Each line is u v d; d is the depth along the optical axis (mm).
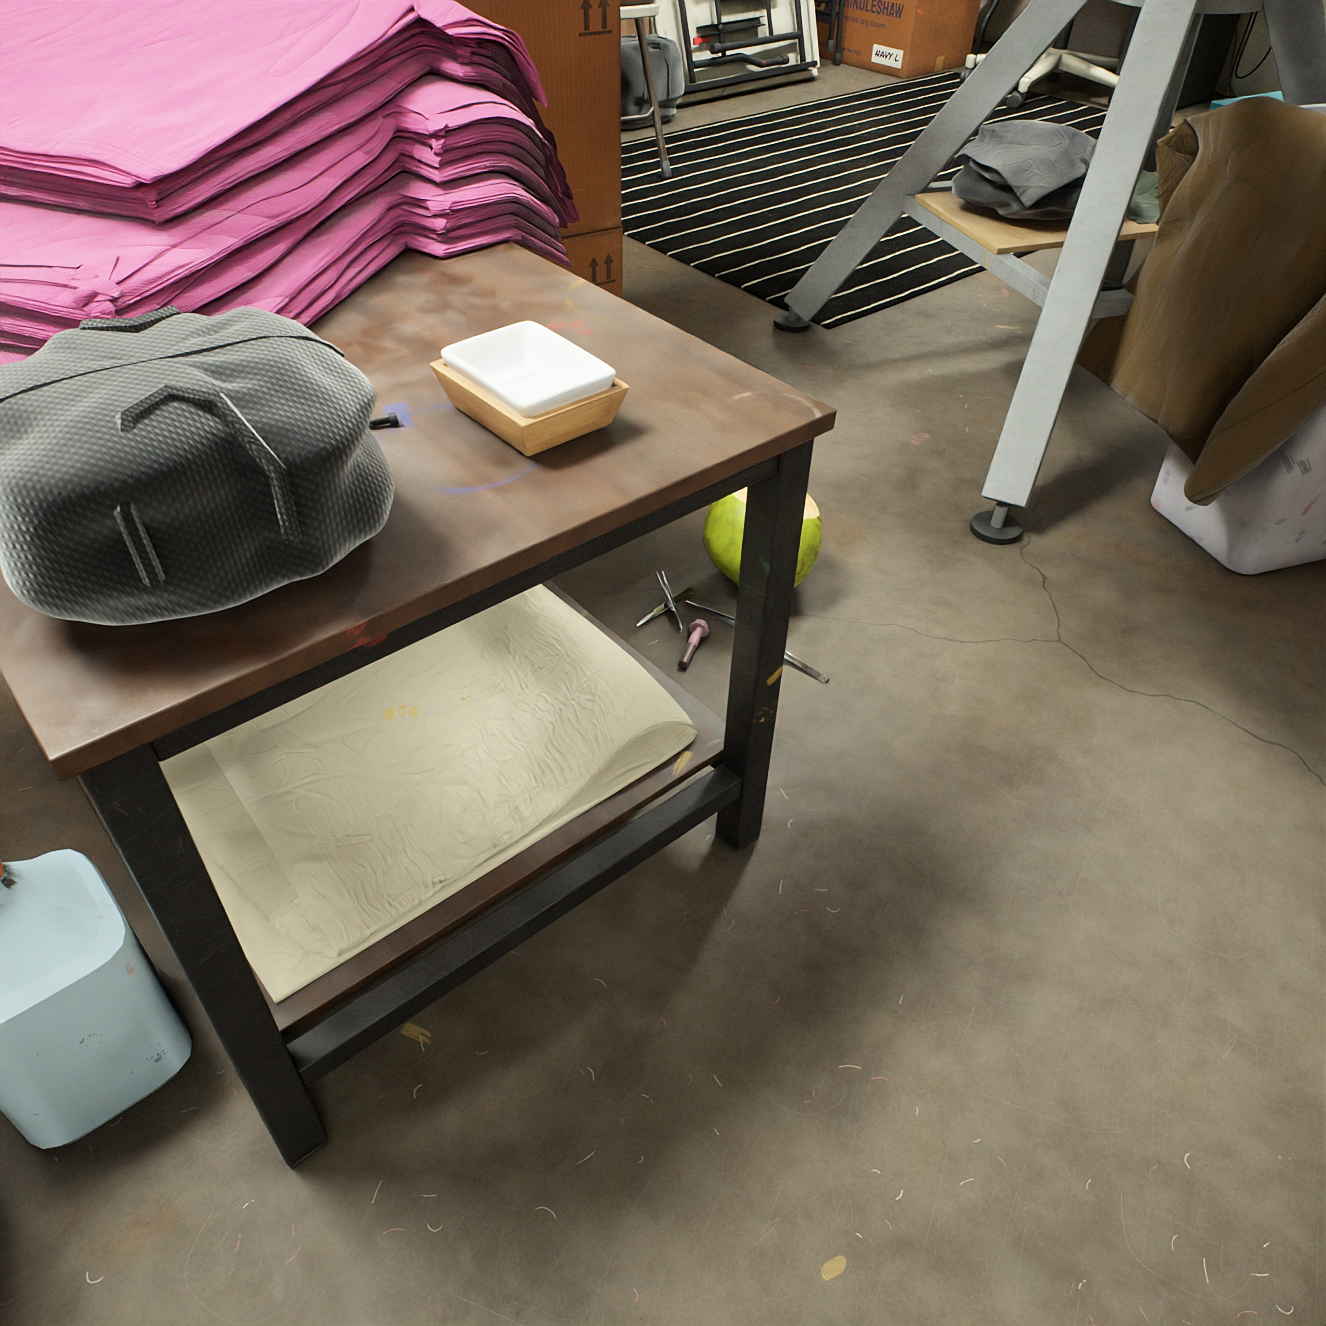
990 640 1464
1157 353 1556
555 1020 1018
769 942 1089
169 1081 964
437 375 791
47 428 536
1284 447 1451
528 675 1152
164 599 572
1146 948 1093
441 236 1040
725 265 2469
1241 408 1373
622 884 1140
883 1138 938
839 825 1208
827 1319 830
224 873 968
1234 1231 886
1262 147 1340
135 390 554
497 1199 892
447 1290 839
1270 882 1160
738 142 3222
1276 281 1333
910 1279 853
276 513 586
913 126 3399
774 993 1045
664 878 1147
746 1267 857
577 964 1064
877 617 1497
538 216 1113
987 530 1648
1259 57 3704
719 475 768
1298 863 1181
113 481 520
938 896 1137
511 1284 844
